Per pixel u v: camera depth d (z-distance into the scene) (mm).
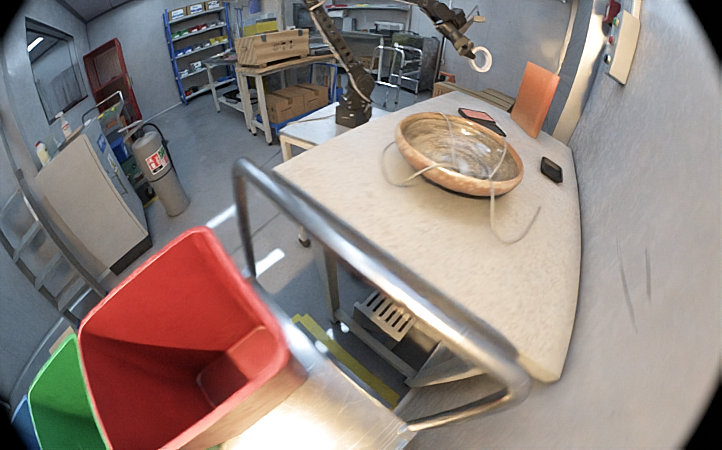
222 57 1773
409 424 296
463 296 247
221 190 1552
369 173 394
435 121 441
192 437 97
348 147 450
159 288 221
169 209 1321
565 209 363
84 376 87
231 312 352
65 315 554
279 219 1380
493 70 2522
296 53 1563
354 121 732
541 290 246
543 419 138
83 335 121
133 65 2084
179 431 169
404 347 912
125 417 103
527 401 193
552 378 171
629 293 122
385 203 346
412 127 420
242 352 390
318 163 410
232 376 353
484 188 284
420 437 382
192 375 323
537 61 1967
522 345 200
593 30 327
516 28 1871
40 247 444
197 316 292
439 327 168
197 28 2397
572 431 86
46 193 404
